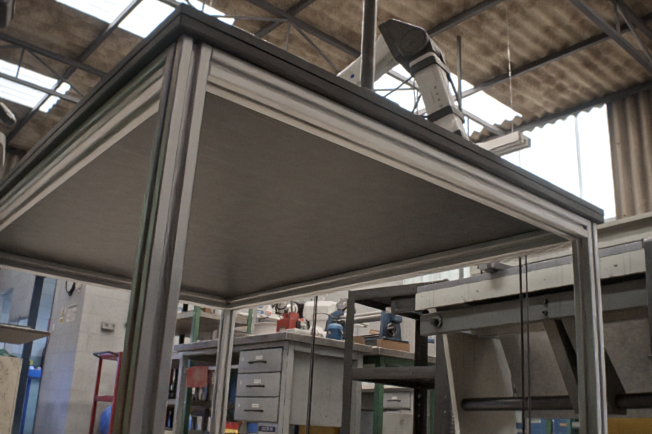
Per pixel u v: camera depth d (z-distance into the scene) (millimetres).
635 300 1717
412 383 3564
